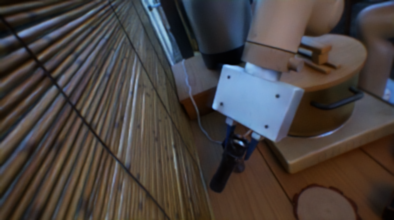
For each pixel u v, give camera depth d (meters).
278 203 0.458
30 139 0.093
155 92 0.424
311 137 0.487
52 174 0.097
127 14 0.440
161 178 0.251
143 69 0.390
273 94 0.291
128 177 0.168
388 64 0.637
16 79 0.097
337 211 0.403
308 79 0.405
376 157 0.464
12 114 0.089
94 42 0.208
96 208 0.119
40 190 0.089
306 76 0.415
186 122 0.749
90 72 0.175
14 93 0.094
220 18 0.681
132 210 0.155
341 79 0.379
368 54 0.632
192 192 0.384
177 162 0.353
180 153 0.418
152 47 0.654
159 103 0.411
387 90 0.731
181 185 0.326
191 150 0.587
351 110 0.459
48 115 0.110
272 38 0.271
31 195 0.082
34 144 0.092
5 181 0.075
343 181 0.448
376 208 0.392
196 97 0.745
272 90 0.291
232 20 0.689
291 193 0.466
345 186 0.439
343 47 0.450
